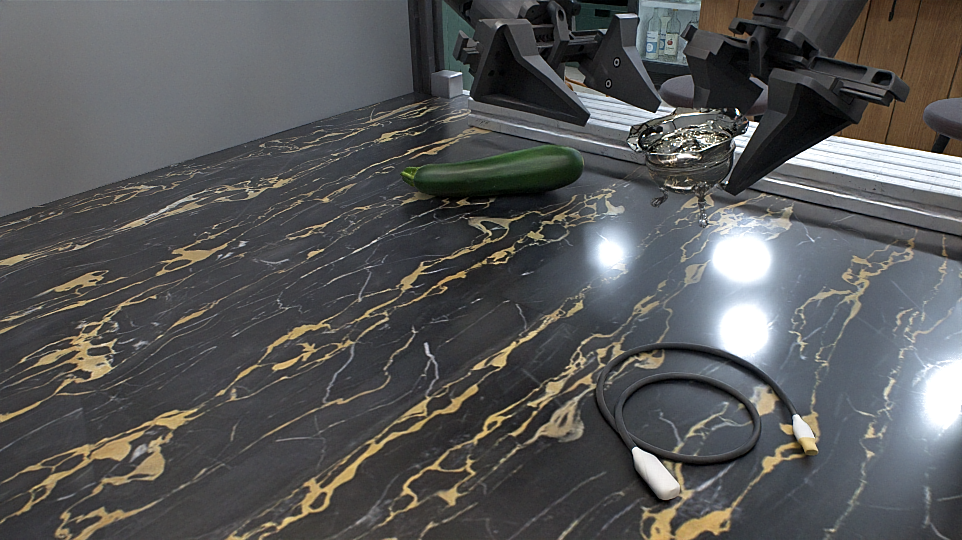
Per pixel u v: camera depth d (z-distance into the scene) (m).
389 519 0.394
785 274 0.629
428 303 0.596
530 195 0.799
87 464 0.436
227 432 0.459
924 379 0.494
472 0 0.560
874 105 2.193
